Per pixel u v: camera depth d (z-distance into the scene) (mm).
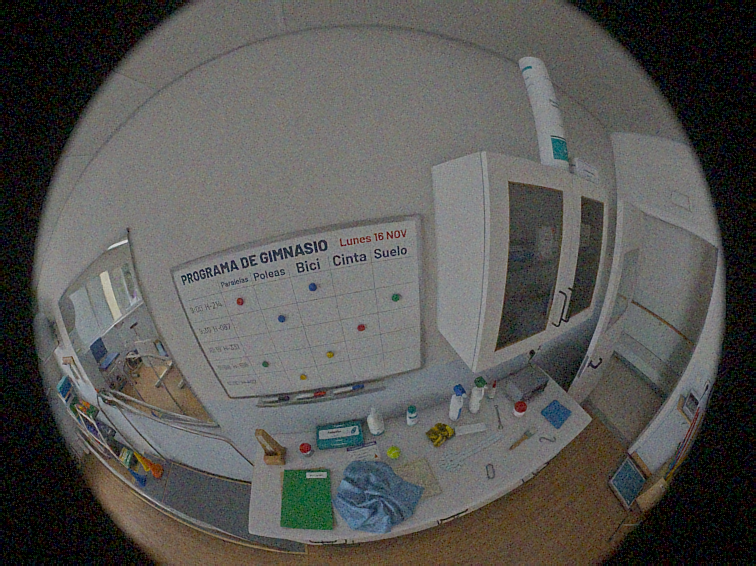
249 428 930
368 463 791
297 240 642
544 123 434
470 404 993
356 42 403
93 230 328
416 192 675
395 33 396
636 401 1002
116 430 698
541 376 970
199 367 739
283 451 846
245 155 512
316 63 423
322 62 426
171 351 679
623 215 517
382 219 673
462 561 571
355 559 697
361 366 871
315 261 679
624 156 634
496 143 644
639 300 1352
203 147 453
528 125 622
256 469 742
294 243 644
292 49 370
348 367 860
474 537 743
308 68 427
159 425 821
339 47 404
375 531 494
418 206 694
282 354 779
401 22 341
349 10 257
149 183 418
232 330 700
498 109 584
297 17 241
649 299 1167
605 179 808
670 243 685
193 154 449
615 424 993
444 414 1026
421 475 725
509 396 1029
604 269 1110
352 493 660
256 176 550
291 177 579
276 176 566
